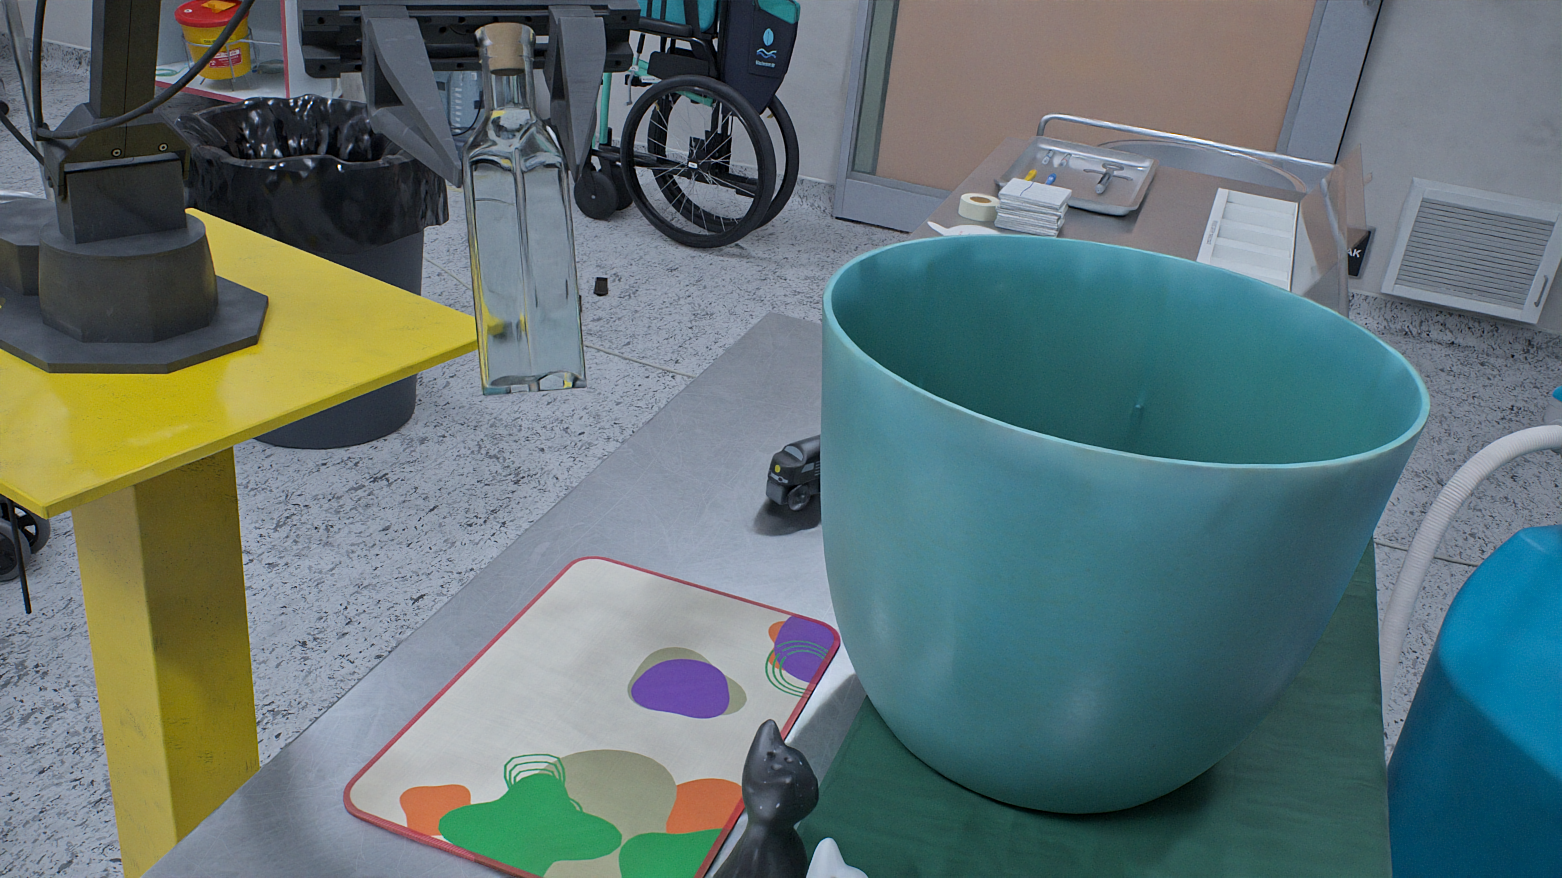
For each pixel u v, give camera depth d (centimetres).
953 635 64.7
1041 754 66.7
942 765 72.1
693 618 85.0
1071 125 418.0
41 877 176.3
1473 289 398.2
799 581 90.5
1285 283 151.3
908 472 62.8
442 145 56.8
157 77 464.8
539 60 64.6
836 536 70.3
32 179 408.0
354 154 288.8
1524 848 146.0
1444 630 158.9
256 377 109.3
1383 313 412.8
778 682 80.2
